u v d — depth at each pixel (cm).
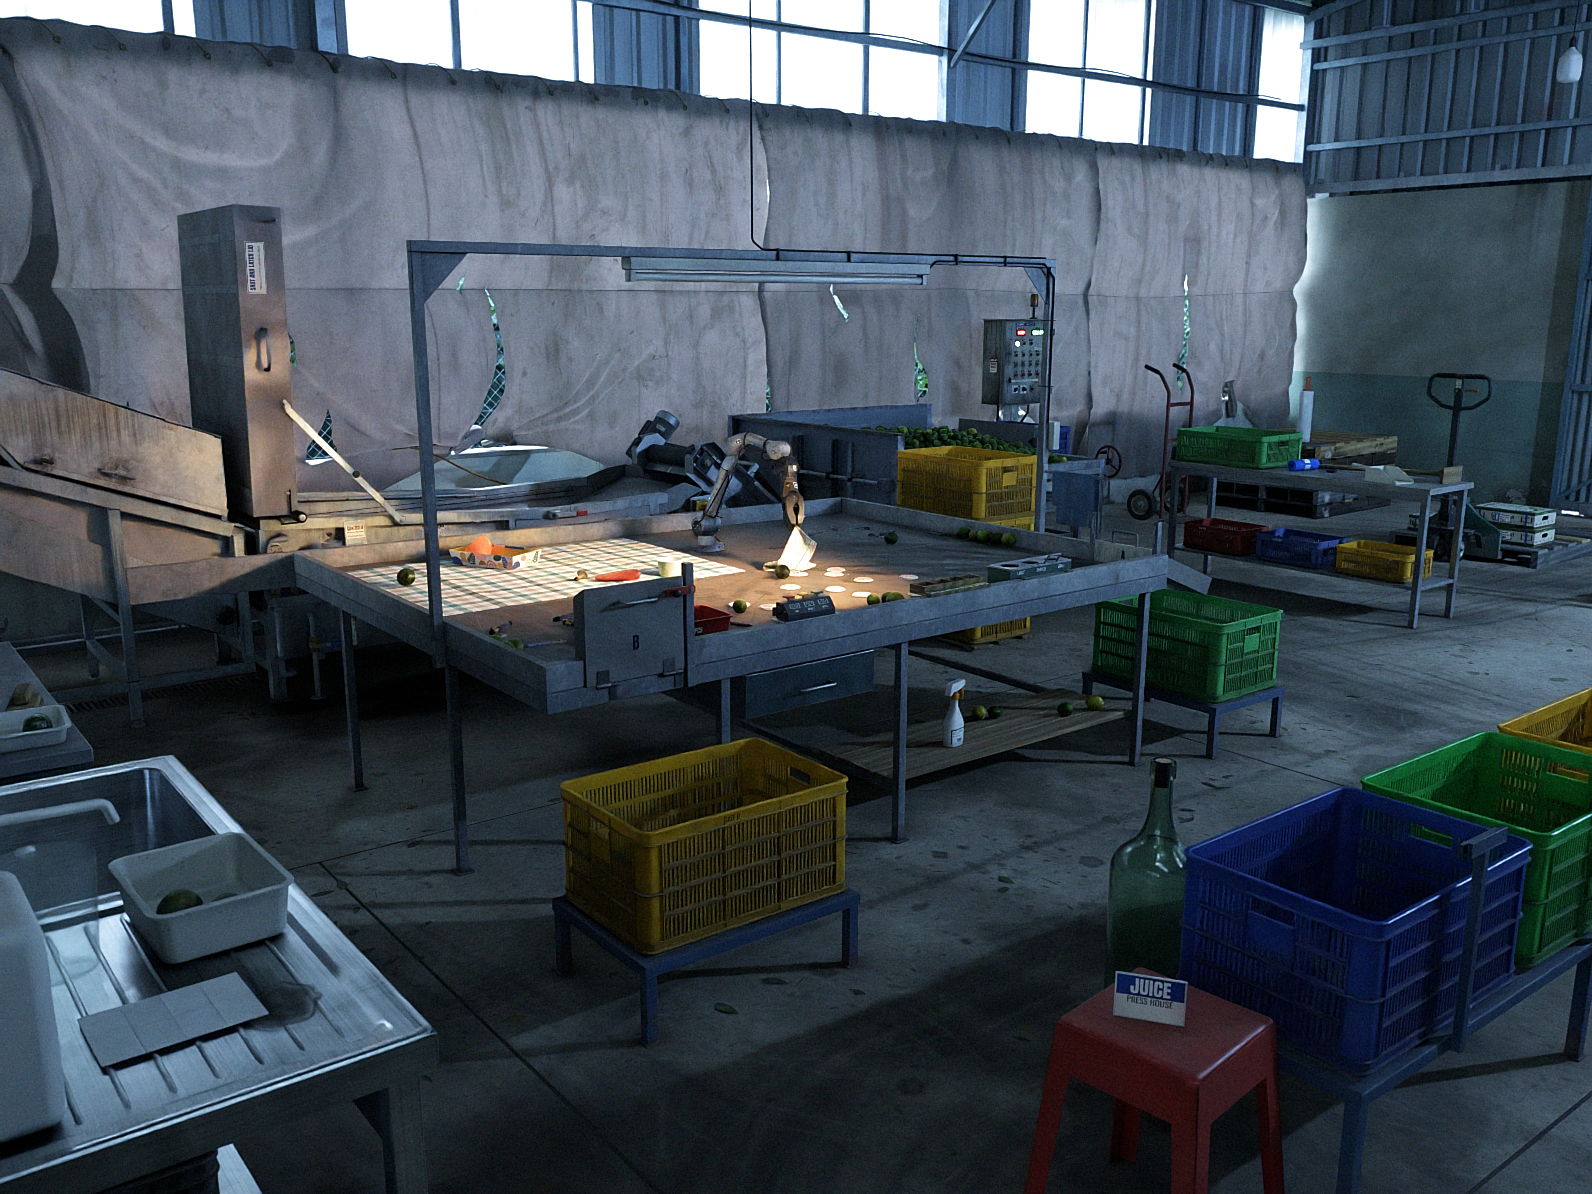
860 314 910.0
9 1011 128.0
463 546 501.5
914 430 795.1
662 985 332.1
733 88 846.1
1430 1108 281.5
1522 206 1067.5
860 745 449.9
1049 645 662.5
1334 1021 240.2
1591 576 831.0
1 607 636.1
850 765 434.2
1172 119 1109.0
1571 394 1051.7
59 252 617.1
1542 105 1057.6
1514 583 810.1
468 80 728.1
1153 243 1088.9
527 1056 300.8
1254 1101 284.0
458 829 393.4
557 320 777.5
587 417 800.9
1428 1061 249.4
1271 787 468.3
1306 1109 281.2
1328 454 1045.3
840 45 889.0
